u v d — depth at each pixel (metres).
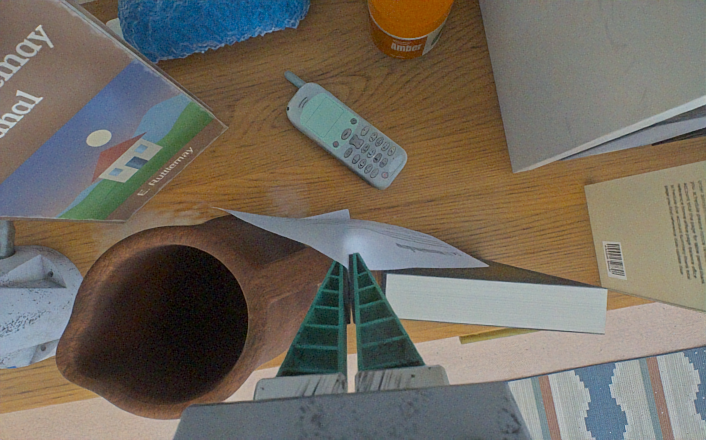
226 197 0.359
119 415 1.186
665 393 1.094
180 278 0.283
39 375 0.367
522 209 0.344
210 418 0.077
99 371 0.184
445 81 0.349
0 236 0.319
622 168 0.339
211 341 0.286
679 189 0.239
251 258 0.192
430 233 0.348
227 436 0.074
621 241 0.302
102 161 0.266
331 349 0.115
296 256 0.183
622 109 0.194
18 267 0.321
